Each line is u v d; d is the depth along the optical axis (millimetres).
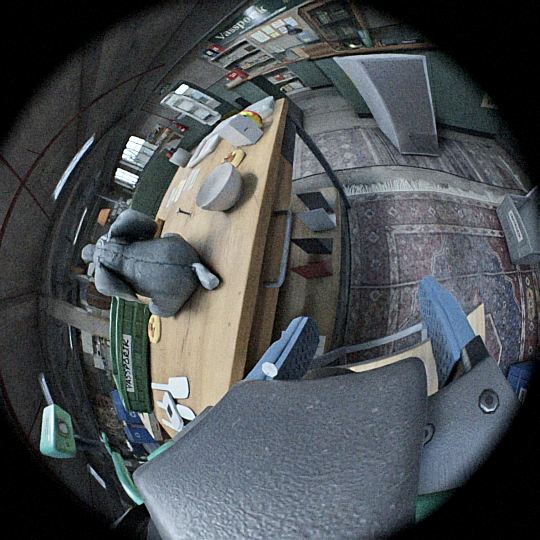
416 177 626
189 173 601
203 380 264
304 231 890
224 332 259
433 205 546
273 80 1634
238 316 249
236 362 241
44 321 929
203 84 1666
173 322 366
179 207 528
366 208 880
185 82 1431
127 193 6443
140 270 245
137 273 244
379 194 828
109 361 5269
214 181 342
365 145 911
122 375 344
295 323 90
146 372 415
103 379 4923
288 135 431
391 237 757
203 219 385
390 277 730
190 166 591
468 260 325
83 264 4944
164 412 343
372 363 175
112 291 198
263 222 284
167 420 329
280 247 376
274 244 361
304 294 812
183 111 1106
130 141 3197
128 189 6102
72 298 4227
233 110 2739
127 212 225
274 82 1666
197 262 304
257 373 63
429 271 569
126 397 328
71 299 4116
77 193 2339
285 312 849
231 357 239
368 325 754
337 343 836
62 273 2222
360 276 842
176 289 275
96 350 5102
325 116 1239
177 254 277
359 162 941
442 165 390
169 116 2595
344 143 1042
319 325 730
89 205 4691
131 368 381
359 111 835
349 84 500
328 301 732
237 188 291
